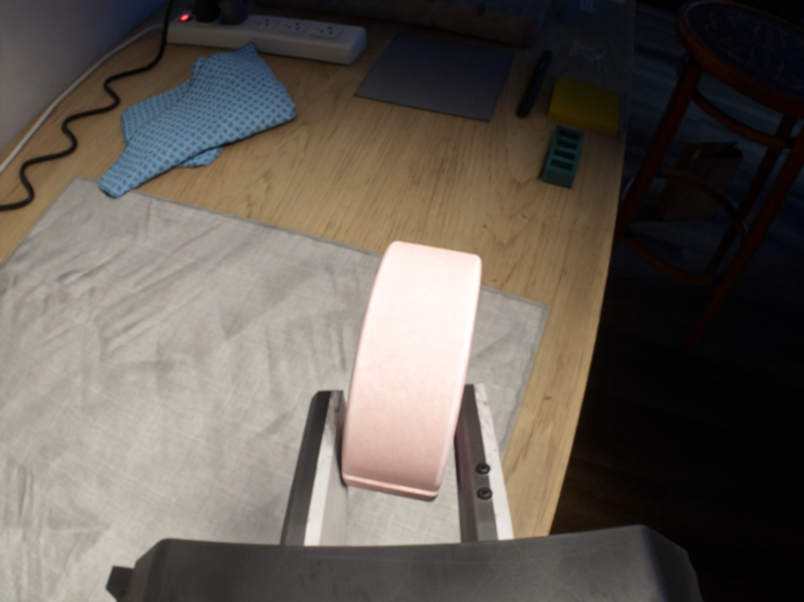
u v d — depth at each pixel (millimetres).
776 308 1375
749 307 1378
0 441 364
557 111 558
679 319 1361
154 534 332
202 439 372
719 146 1384
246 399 390
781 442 1151
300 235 475
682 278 1096
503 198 498
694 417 1206
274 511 345
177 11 739
